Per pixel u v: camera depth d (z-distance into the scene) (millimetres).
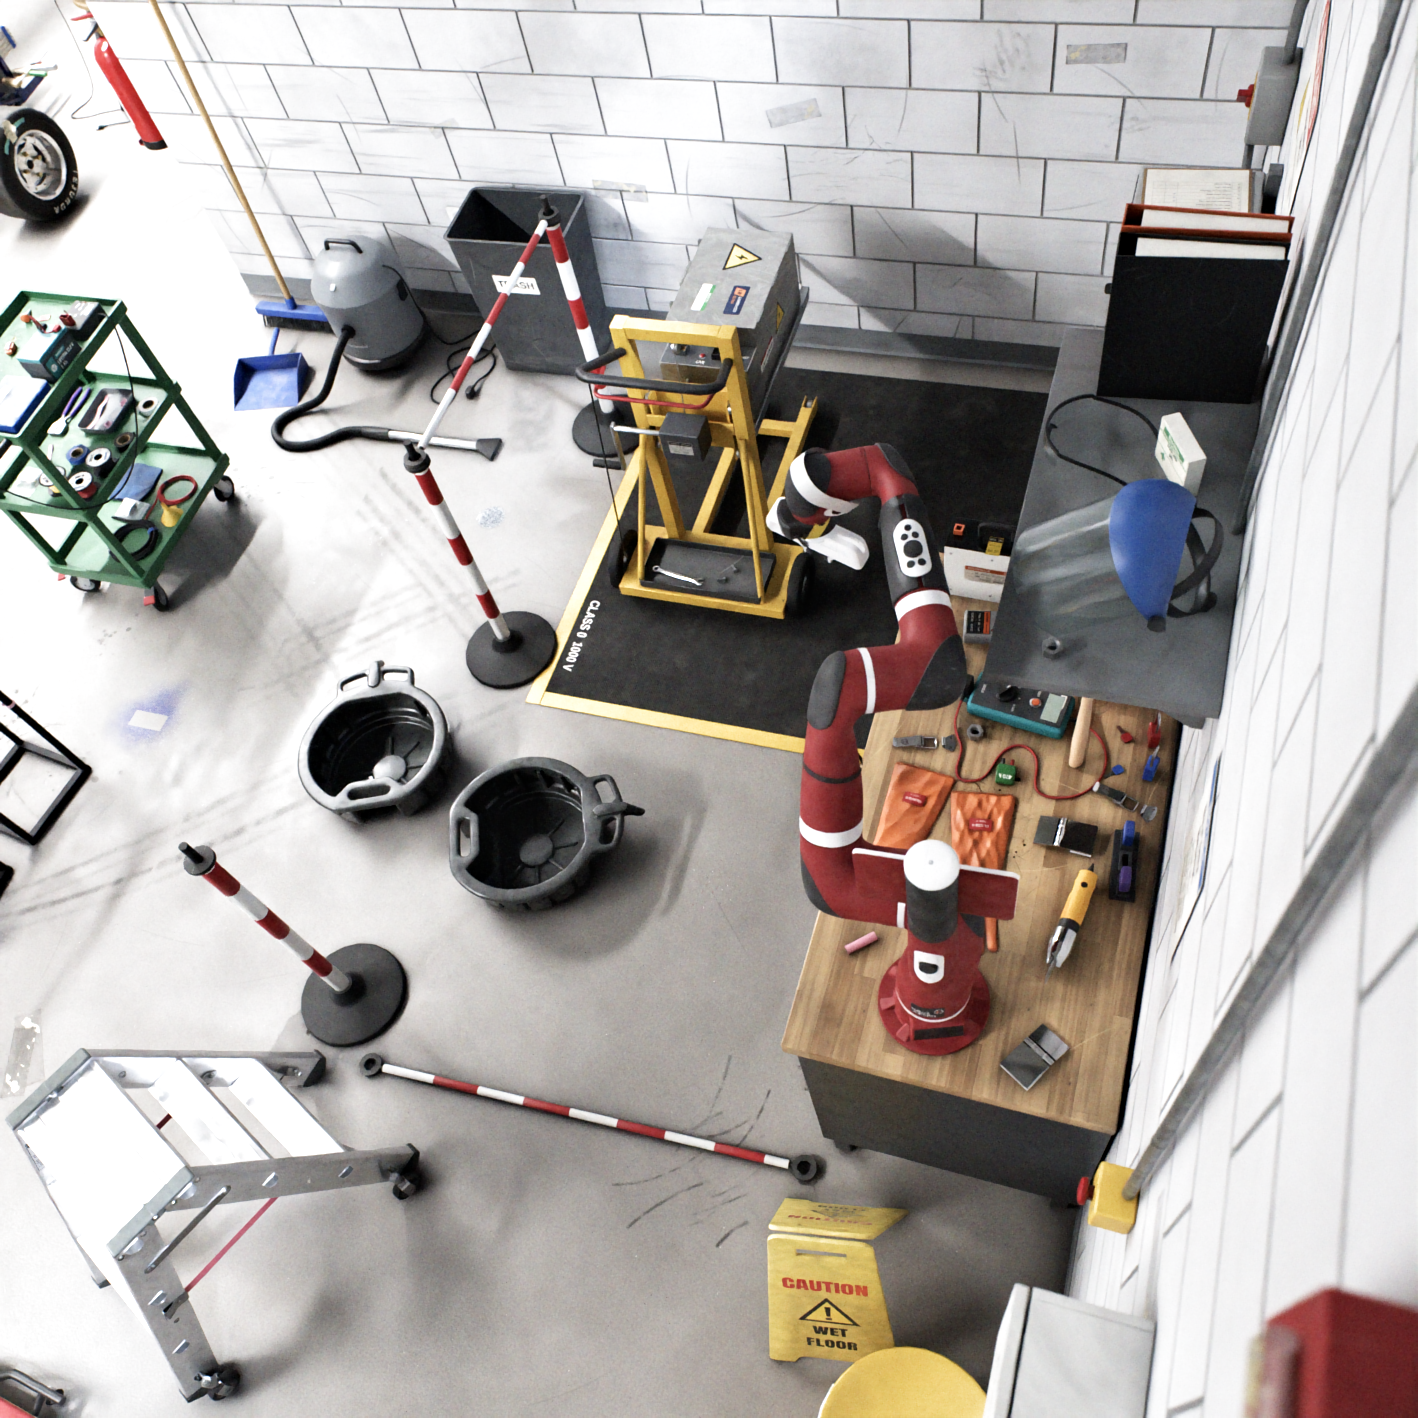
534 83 3993
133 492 4455
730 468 4260
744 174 4053
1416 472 884
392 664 4115
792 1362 2887
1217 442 2164
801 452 4326
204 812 3921
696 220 4263
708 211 4217
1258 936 1180
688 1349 2933
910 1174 3060
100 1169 2574
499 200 4389
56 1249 3276
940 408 4337
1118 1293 1794
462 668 4064
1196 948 1647
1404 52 1309
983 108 3627
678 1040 3319
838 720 1953
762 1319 2943
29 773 4102
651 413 3613
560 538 4290
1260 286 1993
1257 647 1605
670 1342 2946
